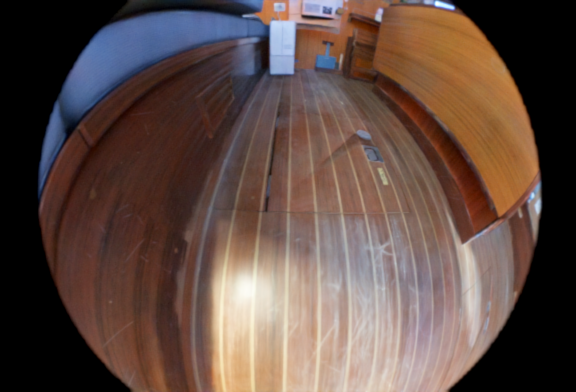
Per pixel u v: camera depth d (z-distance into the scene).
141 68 0.088
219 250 0.294
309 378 0.148
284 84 0.812
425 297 0.223
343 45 0.871
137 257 0.137
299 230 0.326
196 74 0.236
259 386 0.131
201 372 0.129
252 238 0.313
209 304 0.230
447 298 0.202
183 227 0.270
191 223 0.302
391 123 0.624
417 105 0.496
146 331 0.096
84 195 0.056
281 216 0.343
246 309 0.233
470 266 0.233
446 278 0.237
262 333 0.208
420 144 0.523
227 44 0.287
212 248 0.295
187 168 0.282
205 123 0.324
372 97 0.810
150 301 0.136
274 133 0.512
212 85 0.303
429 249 0.292
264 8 0.592
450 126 0.298
